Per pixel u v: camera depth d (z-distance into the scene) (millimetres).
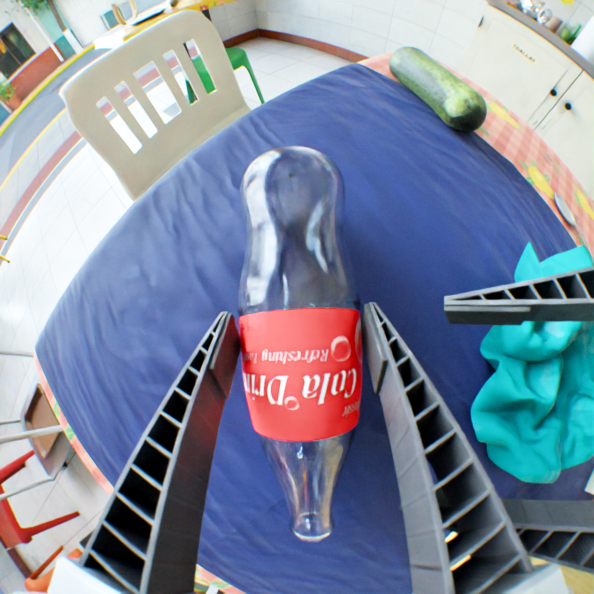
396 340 82
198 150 184
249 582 99
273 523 117
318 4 952
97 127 311
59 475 688
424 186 172
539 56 312
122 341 148
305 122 189
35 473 659
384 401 79
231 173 177
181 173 178
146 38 254
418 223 164
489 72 559
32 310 927
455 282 154
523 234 163
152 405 138
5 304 942
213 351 85
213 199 171
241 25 1311
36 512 552
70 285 158
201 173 178
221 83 464
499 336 132
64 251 1006
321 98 199
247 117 192
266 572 103
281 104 196
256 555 109
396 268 157
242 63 722
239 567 104
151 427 56
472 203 169
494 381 118
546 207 172
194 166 179
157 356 146
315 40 1317
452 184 173
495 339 133
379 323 90
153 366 144
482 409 126
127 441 130
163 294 155
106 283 158
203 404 71
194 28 296
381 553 106
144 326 150
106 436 130
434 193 171
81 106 251
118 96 310
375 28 952
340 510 120
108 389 139
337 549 110
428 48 871
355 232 163
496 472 117
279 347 91
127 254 163
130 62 274
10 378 815
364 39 1088
